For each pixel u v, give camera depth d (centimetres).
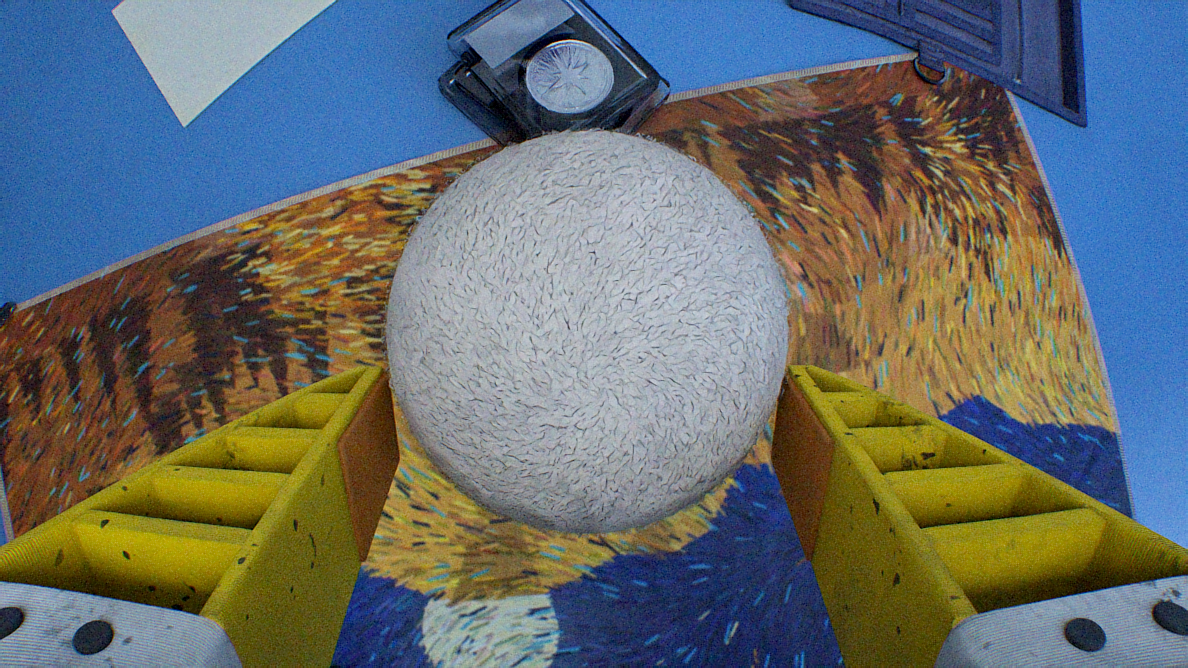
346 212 32.4
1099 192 35.3
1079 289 34.0
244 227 32.0
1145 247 35.0
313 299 31.7
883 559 8.2
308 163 32.9
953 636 6.3
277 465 10.1
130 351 30.9
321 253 32.0
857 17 35.1
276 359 31.3
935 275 33.5
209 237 31.8
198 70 33.1
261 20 33.6
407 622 30.1
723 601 31.0
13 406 30.0
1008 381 33.1
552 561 30.8
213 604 6.3
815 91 34.5
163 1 33.6
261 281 31.7
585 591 30.7
